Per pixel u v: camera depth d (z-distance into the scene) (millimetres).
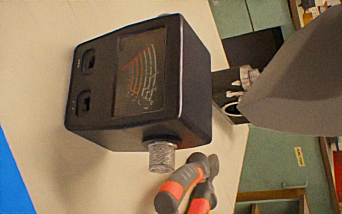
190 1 491
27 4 227
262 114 160
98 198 261
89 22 282
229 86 468
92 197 255
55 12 249
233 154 563
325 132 140
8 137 201
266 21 1675
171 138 228
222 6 1687
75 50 258
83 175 250
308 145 1984
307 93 137
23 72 217
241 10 1676
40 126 222
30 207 203
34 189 211
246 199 2340
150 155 231
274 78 161
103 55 246
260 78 181
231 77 466
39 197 214
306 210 2118
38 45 231
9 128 202
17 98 210
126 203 291
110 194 274
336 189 2126
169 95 214
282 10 1632
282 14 1641
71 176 240
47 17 242
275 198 2276
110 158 281
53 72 239
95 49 251
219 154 505
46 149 224
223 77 470
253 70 465
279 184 2181
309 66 151
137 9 355
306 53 161
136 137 234
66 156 238
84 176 251
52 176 225
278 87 150
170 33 229
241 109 168
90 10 286
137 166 313
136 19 350
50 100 233
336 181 2172
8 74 207
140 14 359
